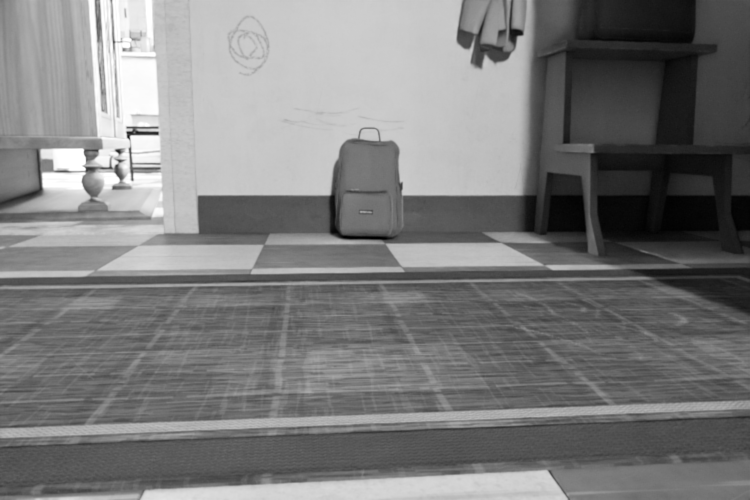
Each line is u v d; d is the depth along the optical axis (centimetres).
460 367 68.3
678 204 181.9
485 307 93.7
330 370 67.0
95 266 123.8
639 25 153.6
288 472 46.1
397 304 95.0
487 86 171.8
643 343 77.2
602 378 65.4
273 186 170.7
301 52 165.5
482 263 130.3
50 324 83.1
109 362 68.9
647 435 52.1
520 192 177.8
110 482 44.6
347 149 159.2
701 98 178.4
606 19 152.4
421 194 175.1
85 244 150.4
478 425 54.2
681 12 156.0
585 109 175.6
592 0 153.3
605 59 169.6
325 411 56.7
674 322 86.6
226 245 150.6
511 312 91.0
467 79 171.0
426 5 166.6
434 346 75.4
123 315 87.7
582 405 58.5
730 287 108.4
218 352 72.5
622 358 71.7
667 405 58.2
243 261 130.3
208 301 95.9
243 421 54.2
